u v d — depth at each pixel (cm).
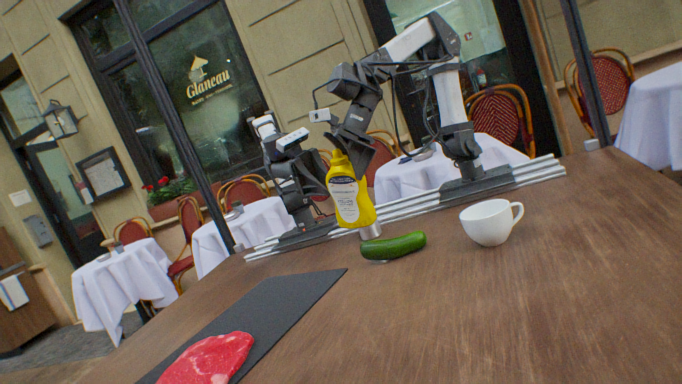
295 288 97.6
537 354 48.5
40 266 464.8
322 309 82.3
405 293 75.6
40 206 485.1
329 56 300.4
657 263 55.6
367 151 94.0
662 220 65.3
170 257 403.4
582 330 49.3
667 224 63.7
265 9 303.5
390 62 90.0
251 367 70.5
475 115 256.5
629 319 48.0
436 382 50.6
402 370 55.3
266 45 311.8
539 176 103.6
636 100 182.6
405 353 58.6
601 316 50.3
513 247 76.5
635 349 43.5
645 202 73.1
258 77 321.8
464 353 53.8
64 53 371.0
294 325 80.3
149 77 143.3
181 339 95.0
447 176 194.8
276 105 326.0
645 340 44.1
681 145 167.5
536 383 44.5
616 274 57.0
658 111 177.0
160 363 85.7
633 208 72.8
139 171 396.9
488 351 52.3
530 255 71.3
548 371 45.4
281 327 80.6
